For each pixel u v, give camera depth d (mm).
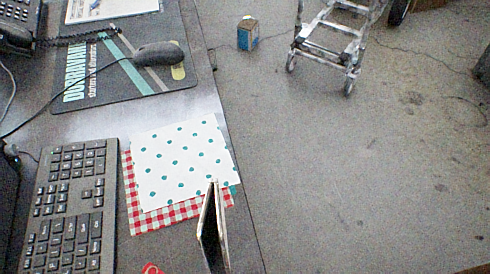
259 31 2506
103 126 692
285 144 1891
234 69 2267
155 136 670
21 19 843
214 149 647
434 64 2251
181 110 713
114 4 940
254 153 1860
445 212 1631
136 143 661
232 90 2151
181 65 792
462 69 2216
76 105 724
